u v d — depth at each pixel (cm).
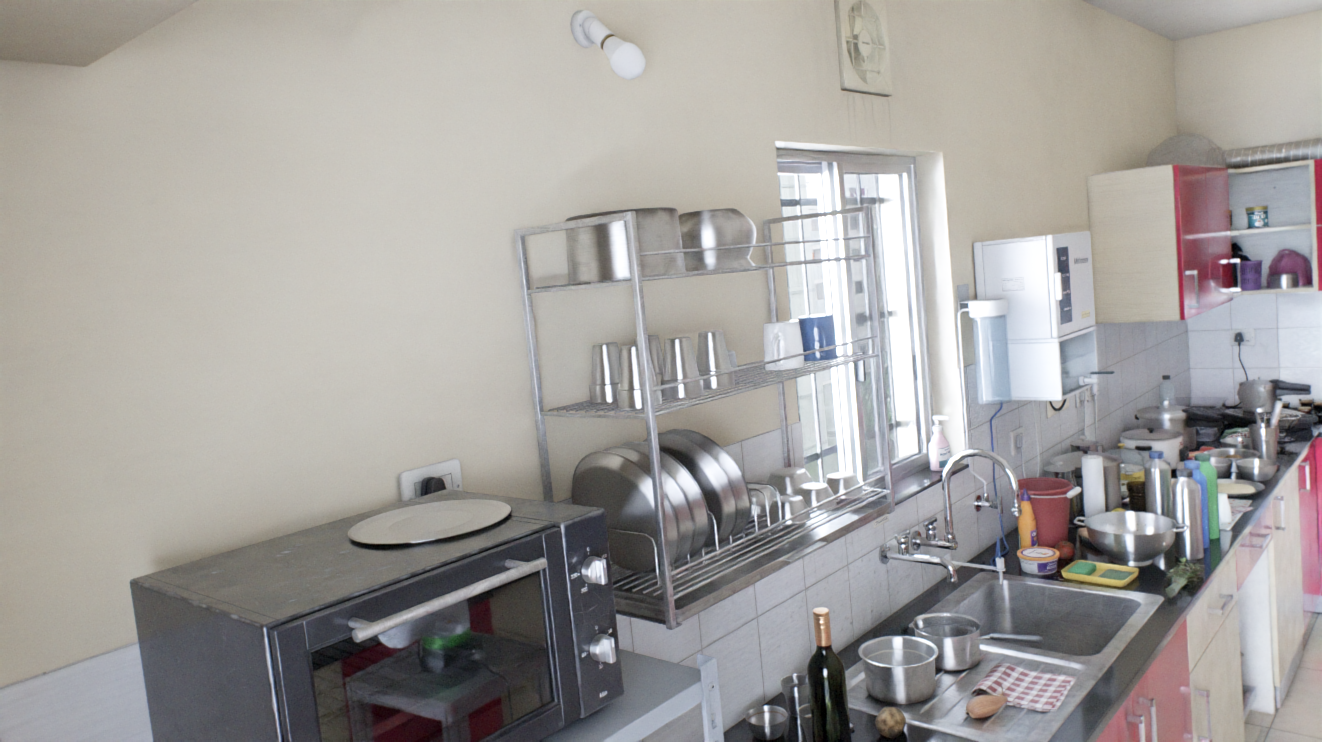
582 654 116.3
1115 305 389.8
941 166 290.7
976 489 304.3
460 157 155.0
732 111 210.4
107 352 115.4
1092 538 283.9
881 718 195.4
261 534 129.4
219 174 125.8
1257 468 354.4
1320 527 431.9
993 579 279.8
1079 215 383.9
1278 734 343.1
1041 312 293.4
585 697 116.6
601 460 158.6
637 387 154.2
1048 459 352.8
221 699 95.9
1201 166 397.2
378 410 143.0
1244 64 478.4
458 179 154.6
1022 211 338.1
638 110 187.3
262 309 129.9
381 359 143.5
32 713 108.8
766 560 179.9
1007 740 189.6
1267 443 378.5
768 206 220.4
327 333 137.0
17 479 108.3
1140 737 212.0
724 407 206.9
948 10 294.3
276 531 130.9
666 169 193.4
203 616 96.1
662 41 193.0
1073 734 190.0
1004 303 289.3
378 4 144.0
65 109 112.4
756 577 167.5
